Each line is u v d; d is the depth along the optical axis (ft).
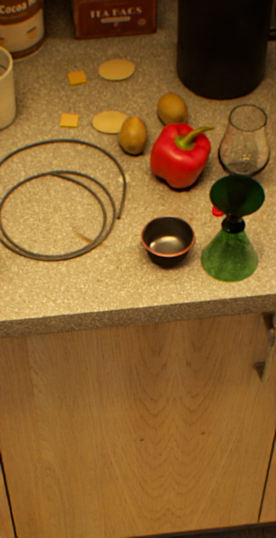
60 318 4.911
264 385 5.797
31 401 5.669
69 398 5.686
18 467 6.198
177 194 5.246
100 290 4.956
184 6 5.232
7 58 5.313
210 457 6.355
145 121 5.495
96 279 4.988
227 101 5.563
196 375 5.647
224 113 5.520
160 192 5.254
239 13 5.137
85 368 5.483
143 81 5.641
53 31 5.841
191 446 6.228
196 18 5.207
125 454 6.216
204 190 5.258
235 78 5.448
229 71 5.404
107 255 5.059
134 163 5.351
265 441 6.277
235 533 7.632
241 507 6.915
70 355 5.379
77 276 4.998
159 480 6.509
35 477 6.312
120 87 5.620
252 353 5.543
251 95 5.583
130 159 5.364
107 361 5.456
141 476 6.444
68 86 5.627
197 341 5.405
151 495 6.650
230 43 5.263
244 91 5.544
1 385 5.520
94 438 6.037
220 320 5.285
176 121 5.376
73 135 5.450
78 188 5.271
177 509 6.838
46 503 6.581
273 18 5.879
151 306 4.915
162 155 5.094
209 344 5.437
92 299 4.931
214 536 7.622
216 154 5.377
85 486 6.465
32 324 4.923
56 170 5.331
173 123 5.387
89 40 5.803
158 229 5.047
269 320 5.256
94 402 5.744
